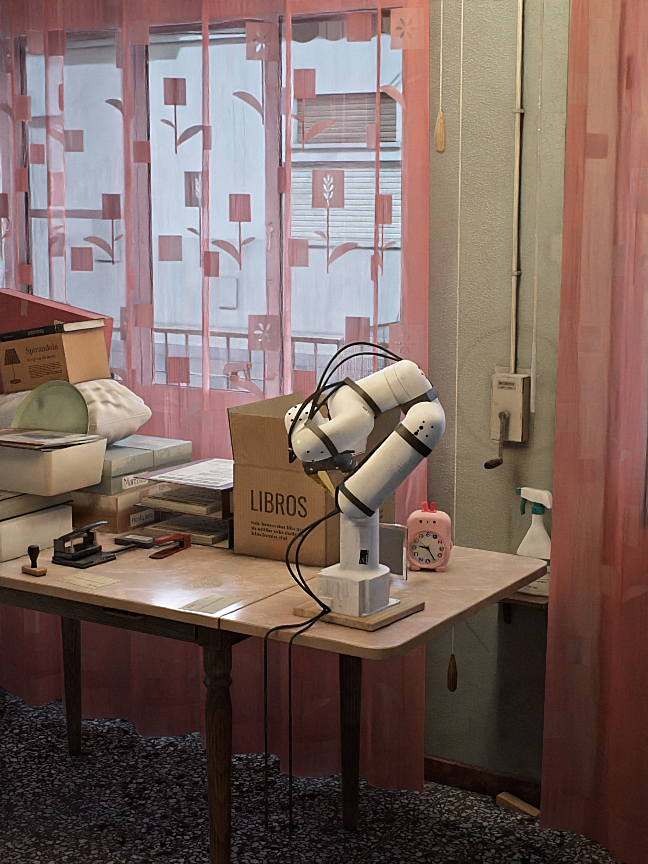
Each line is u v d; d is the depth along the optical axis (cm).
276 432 335.7
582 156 337.3
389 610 297.2
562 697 357.8
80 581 324.4
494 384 368.6
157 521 382.5
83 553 340.4
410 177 357.1
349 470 302.6
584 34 333.2
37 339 376.8
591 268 341.4
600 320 342.8
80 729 418.4
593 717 356.9
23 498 350.1
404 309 363.0
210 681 313.0
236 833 368.7
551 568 352.0
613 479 345.5
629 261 330.7
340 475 338.0
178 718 424.3
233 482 346.1
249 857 355.6
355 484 284.1
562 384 344.8
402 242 392.6
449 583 323.5
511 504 376.5
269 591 316.6
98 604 314.8
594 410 346.3
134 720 437.4
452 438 382.9
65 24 407.1
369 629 288.4
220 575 329.6
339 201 373.7
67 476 349.8
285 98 373.6
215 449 398.0
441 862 352.9
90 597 315.8
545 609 367.4
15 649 457.5
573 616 354.5
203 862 353.0
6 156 464.3
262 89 383.9
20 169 422.1
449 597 312.6
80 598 317.4
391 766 384.7
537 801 383.7
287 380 393.3
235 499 346.5
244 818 377.4
